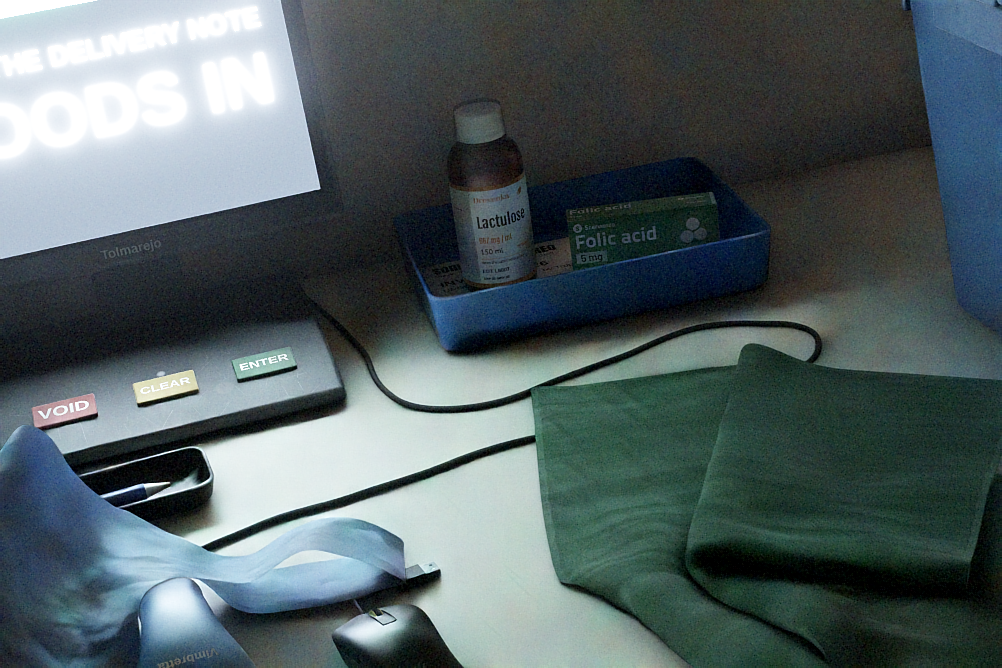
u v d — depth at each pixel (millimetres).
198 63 1134
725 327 1150
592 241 1216
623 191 1324
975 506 905
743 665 783
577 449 1020
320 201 1172
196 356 1145
